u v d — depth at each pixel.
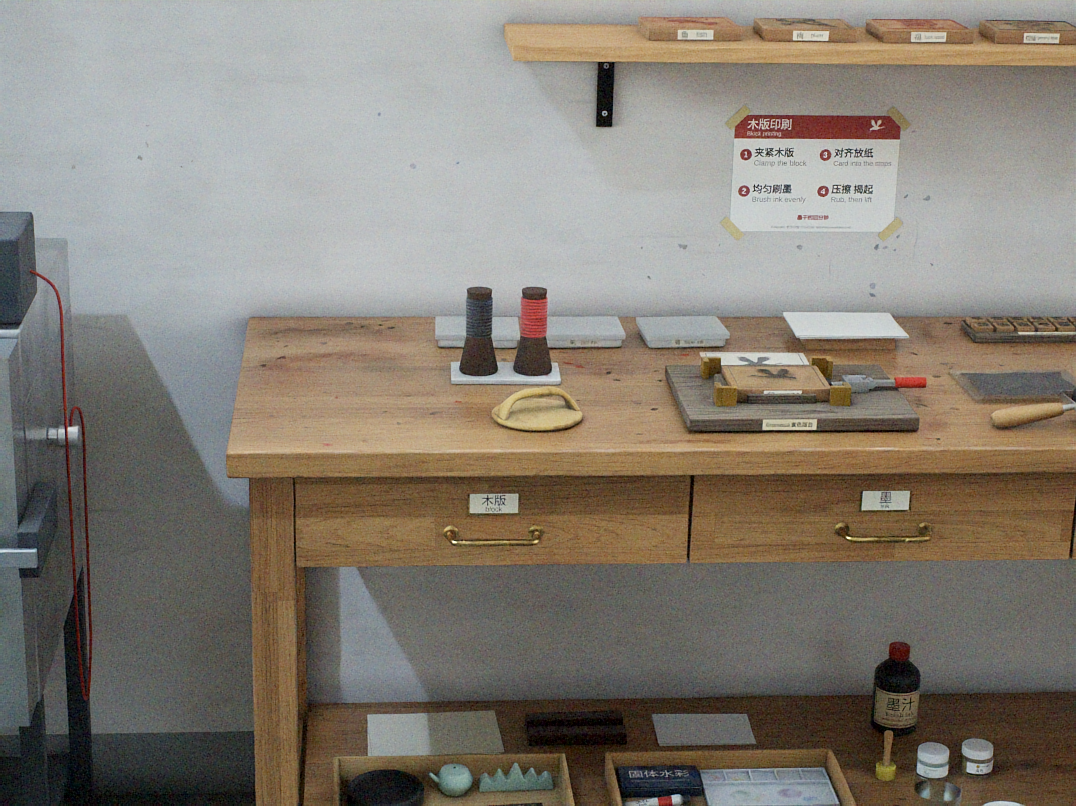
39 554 2.614
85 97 3.124
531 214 3.232
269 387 2.922
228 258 3.217
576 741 3.312
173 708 3.443
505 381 2.954
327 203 3.202
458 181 3.207
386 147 3.182
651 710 3.434
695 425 2.777
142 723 3.447
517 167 3.207
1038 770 3.272
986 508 2.834
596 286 3.275
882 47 3.000
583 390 2.940
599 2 3.139
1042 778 3.248
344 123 3.166
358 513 2.766
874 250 3.292
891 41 3.038
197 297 3.232
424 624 3.430
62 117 3.131
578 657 3.470
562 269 3.263
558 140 3.199
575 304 3.282
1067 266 3.325
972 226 3.292
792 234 3.274
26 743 2.807
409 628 3.431
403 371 3.003
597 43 2.977
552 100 3.179
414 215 3.218
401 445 2.714
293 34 3.119
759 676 3.506
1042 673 3.545
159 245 3.202
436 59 3.147
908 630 3.501
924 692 3.539
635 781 3.158
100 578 3.362
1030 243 3.308
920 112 3.229
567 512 2.789
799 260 3.288
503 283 3.262
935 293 3.322
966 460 2.759
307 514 2.761
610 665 3.479
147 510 3.333
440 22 3.130
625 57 2.964
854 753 3.311
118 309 3.228
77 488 3.161
